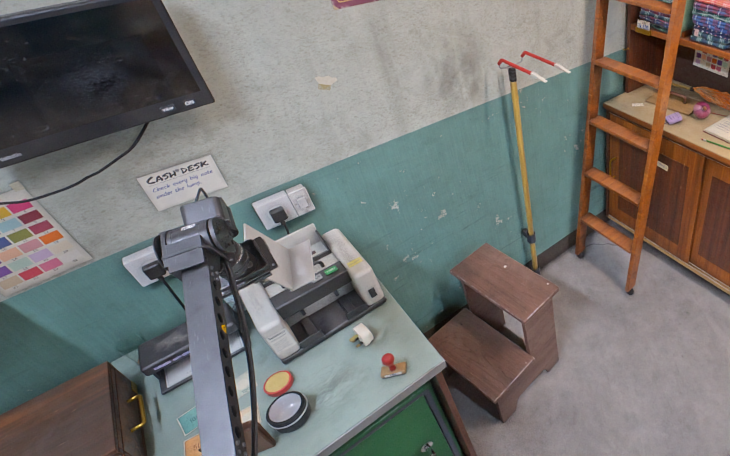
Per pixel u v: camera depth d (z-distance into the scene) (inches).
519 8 62.72
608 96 86.02
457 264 68.24
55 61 30.41
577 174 89.11
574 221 95.26
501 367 65.01
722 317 83.97
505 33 62.75
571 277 91.52
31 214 34.68
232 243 27.30
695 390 72.43
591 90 75.41
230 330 43.25
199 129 41.37
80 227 37.53
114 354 43.19
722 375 74.56
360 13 47.80
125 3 31.98
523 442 65.66
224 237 26.40
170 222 42.56
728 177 73.30
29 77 29.72
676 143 77.33
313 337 44.55
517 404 70.27
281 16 42.59
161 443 37.17
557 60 72.28
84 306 39.86
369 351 45.05
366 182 56.55
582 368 75.40
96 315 40.84
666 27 74.74
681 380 73.82
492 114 67.09
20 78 29.40
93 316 40.69
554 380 73.61
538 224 86.52
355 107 51.63
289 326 46.08
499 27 61.61
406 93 55.60
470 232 73.91
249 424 35.30
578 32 73.11
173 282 44.79
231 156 44.28
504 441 65.72
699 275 88.09
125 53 33.10
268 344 41.53
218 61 40.35
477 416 68.63
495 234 78.64
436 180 64.52
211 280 23.97
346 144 52.64
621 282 90.60
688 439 66.24
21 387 38.37
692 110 81.17
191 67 36.54
